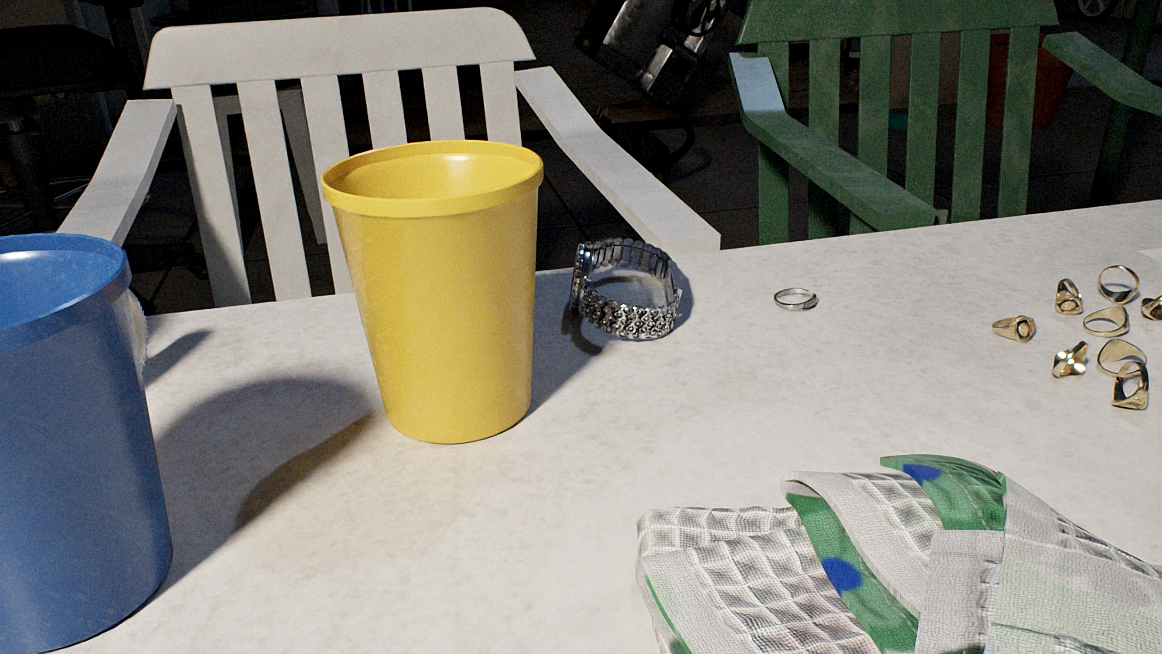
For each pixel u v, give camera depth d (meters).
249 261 2.484
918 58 1.149
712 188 2.957
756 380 0.347
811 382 0.344
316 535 0.269
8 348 0.190
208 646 0.230
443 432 0.308
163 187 3.202
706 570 0.219
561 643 0.226
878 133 1.167
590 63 5.389
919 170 1.188
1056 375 0.337
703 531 0.242
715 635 0.198
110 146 0.887
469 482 0.292
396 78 1.025
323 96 1.009
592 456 0.303
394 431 0.322
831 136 1.159
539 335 0.390
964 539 0.214
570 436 0.315
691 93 3.862
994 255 0.457
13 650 0.226
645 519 0.249
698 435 0.312
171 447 0.317
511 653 0.224
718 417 0.323
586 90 4.606
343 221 0.280
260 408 0.340
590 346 0.378
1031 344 0.366
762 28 1.109
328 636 0.232
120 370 0.221
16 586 0.216
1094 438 0.302
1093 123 3.577
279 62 0.987
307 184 2.520
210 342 0.395
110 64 1.893
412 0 9.658
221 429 0.327
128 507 0.231
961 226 0.498
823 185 0.808
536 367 0.363
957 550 0.211
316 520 0.276
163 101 0.949
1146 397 0.311
